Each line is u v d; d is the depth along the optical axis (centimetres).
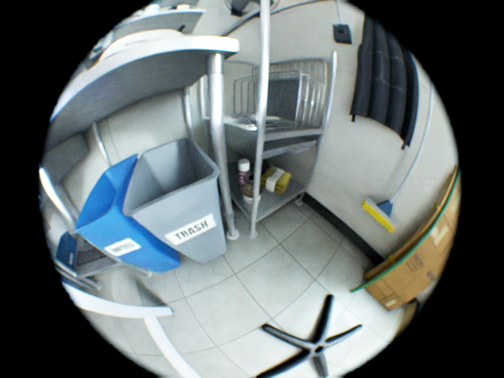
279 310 37.4
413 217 20.1
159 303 31.5
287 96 46.9
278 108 56.0
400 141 22.2
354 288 35.0
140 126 50.1
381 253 40.1
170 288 41.1
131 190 22.3
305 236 71.8
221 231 45.0
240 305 40.2
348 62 23.0
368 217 49.7
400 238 27.6
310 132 47.0
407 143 16.6
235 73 64.5
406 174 23.4
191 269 53.0
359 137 42.6
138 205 23.8
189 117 63.0
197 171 51.5
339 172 61.6
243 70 65.3
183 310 32.9
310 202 90.5
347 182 58.6
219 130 30.5
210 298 41.7
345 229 67.0
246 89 78.4
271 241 70.1
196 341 19.2
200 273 52.0
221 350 17.2
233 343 21.8
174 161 54.1
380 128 29.9
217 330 27.4
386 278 22.9
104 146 36.0
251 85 77.9
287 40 36.7
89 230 11.0
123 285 28.9
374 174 41.6
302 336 22.5
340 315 26.2
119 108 31.1
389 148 29.3
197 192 26.4
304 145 53.2
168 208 23.4
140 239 27.2
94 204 19.8
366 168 45.1
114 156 45.3
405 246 19.6
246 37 42.8
